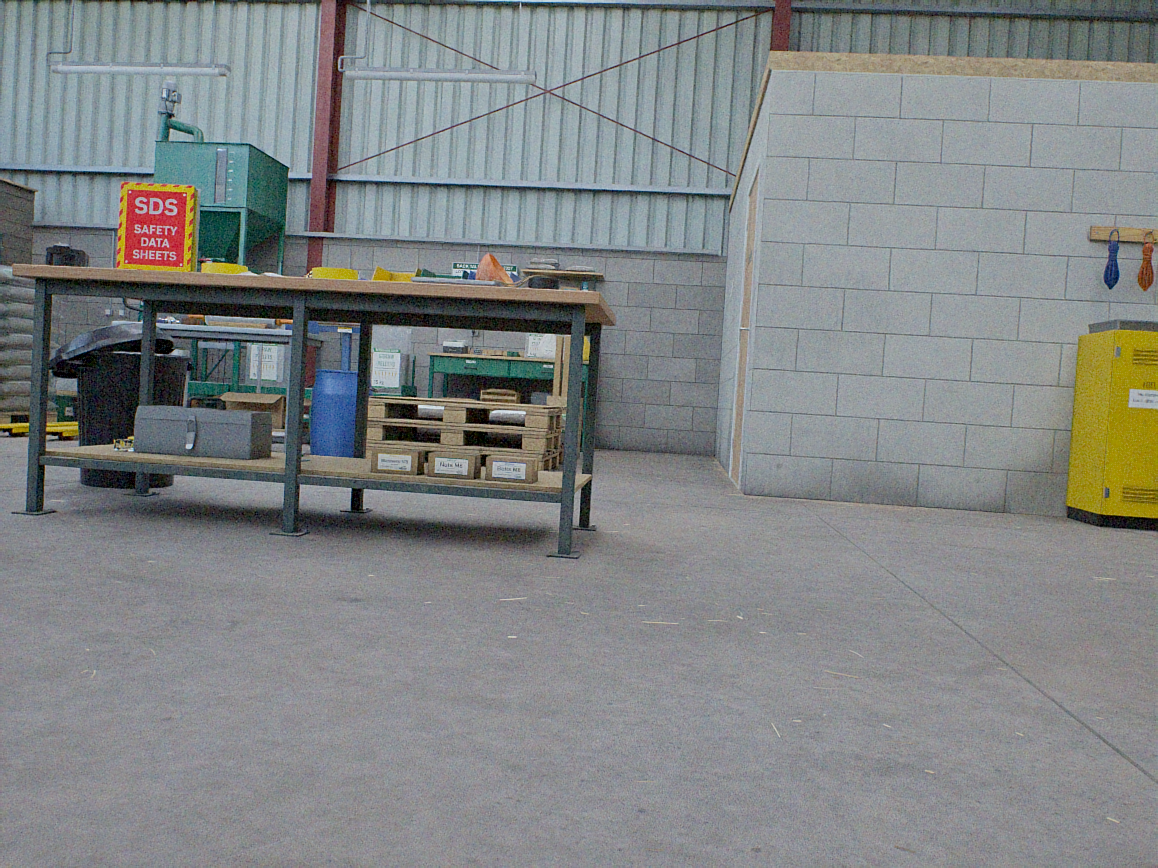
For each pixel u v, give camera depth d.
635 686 1.622
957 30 9.276
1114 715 1.611
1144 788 1.285
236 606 2.011
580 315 2.884
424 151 9.846
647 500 4.738
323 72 9.625
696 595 2.435
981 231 5.183
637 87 9.616
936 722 1.522
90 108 10.206
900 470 5.264
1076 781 1.298
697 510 4.423
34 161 10.289
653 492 5.183
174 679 1.502
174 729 1.289
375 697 1.479
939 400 5.232
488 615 2.076
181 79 10.128
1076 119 5.116
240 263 8.670
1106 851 1.085
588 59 9.682
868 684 1.717
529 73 7.163
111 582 2.160
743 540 3.508
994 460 5.211
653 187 9.519
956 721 1.533
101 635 1.723
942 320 5.218
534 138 9.726
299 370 2.979
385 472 3.056
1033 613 2.458
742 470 5.596
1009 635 2.184
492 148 9.796
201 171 8.683
